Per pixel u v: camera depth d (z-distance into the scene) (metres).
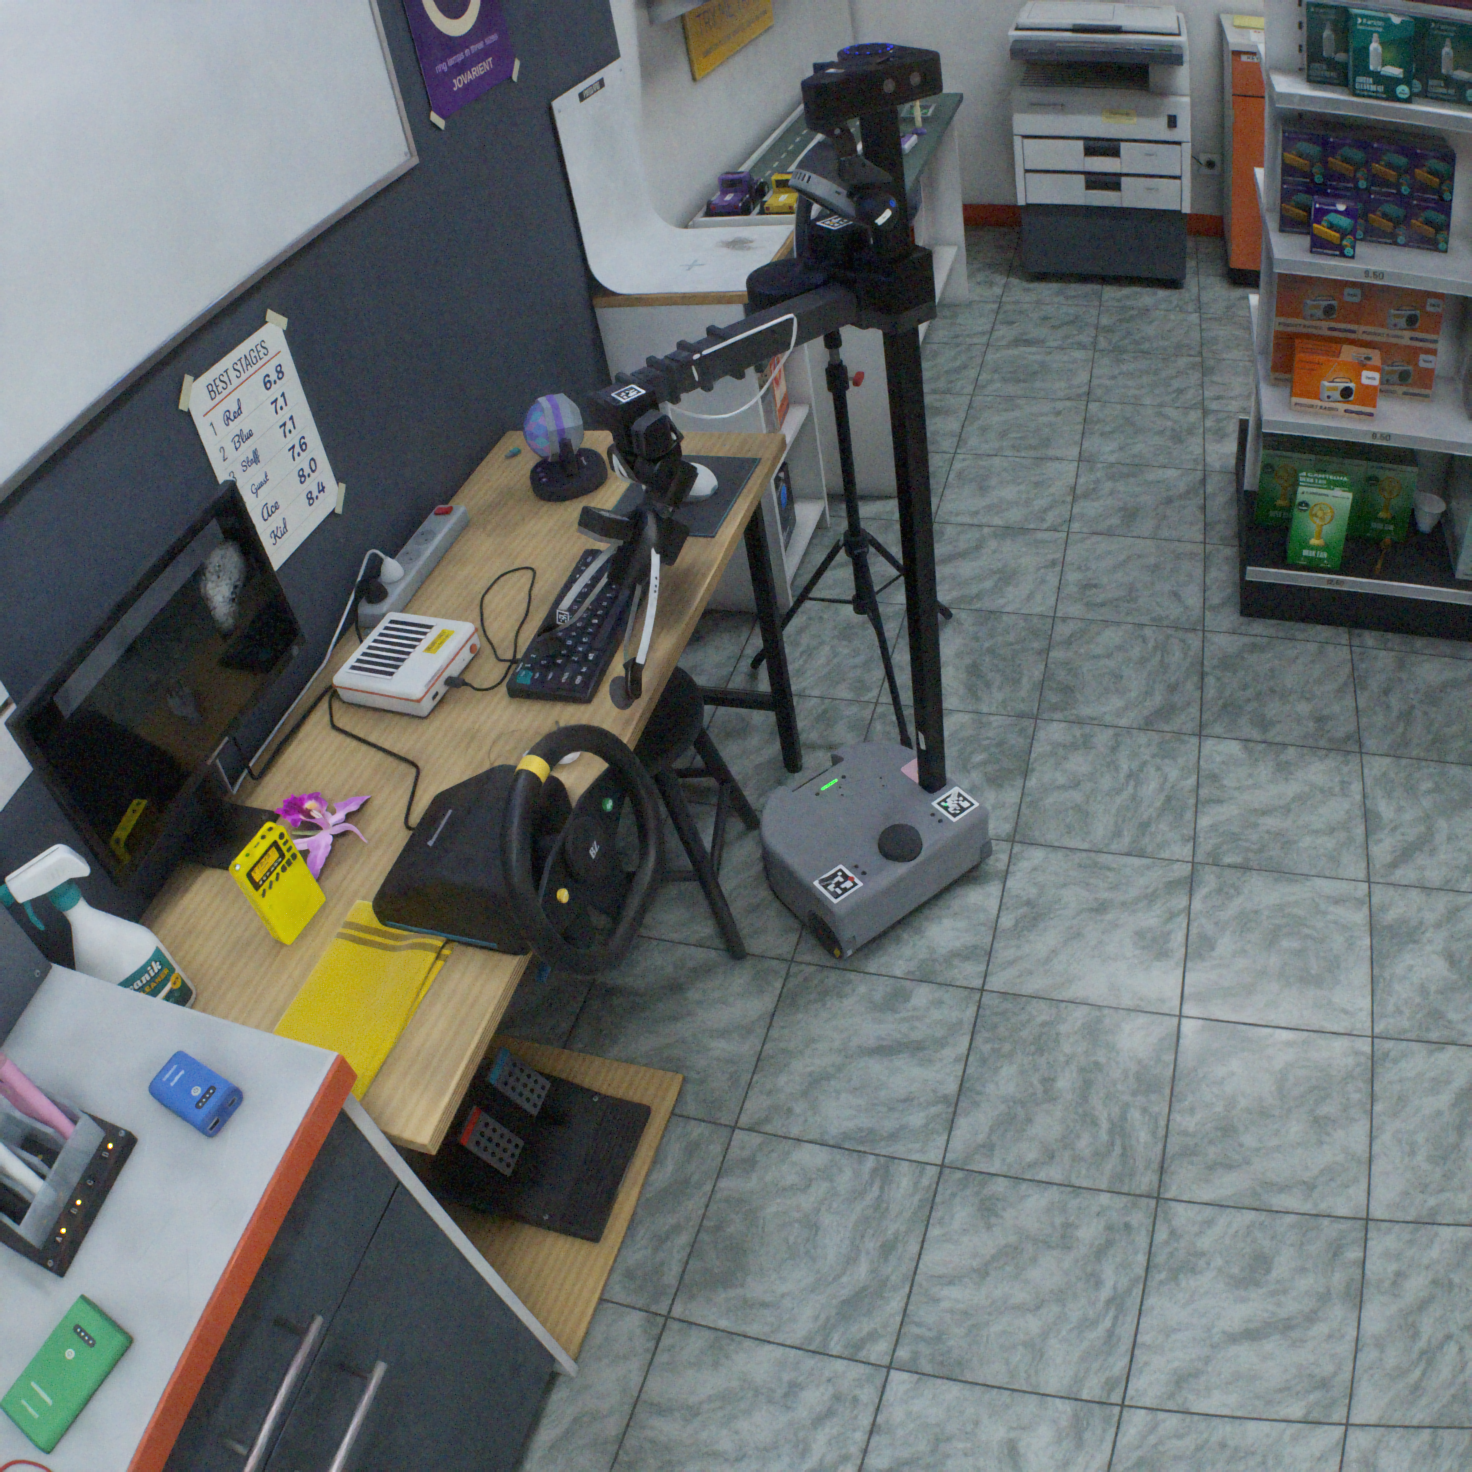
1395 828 2.079
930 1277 1.656
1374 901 1.975
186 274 1.309
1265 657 2.461
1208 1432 1.399
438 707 1.581
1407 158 1.885
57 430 1.165
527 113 2.013
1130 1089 1.818
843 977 2.068
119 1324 0.831
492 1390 1.367
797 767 2.424
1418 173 1.897
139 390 1.288
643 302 2.324
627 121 2.370
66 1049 1.048
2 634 1.145
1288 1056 1.800
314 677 1.669
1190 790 2.236
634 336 2.393
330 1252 1.035
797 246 1.817
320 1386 1.019
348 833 1.436
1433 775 2.149
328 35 1.449
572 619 1.475
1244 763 2.261
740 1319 1.654
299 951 1.312
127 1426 0.763
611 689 1.385
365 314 1.682
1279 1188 1.643
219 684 1.316
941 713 2.014
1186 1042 1.858
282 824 1.467
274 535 1.561
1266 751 2.273
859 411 2.942
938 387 3.480
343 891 1.368
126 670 1.172
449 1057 1.182
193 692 1.275
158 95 1.188
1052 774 2.325
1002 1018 1.956
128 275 1.219
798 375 2.743
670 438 1.357
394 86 1.612
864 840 2.071
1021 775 2.336
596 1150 1.860
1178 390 3.298
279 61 1.371
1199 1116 1.760
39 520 1.174
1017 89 3.482
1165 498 2.922
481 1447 1.345
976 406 3.370
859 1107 1.882
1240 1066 1.806
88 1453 0.744
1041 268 3.885
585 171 2.232
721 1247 1.744
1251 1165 1.681
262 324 1.475
